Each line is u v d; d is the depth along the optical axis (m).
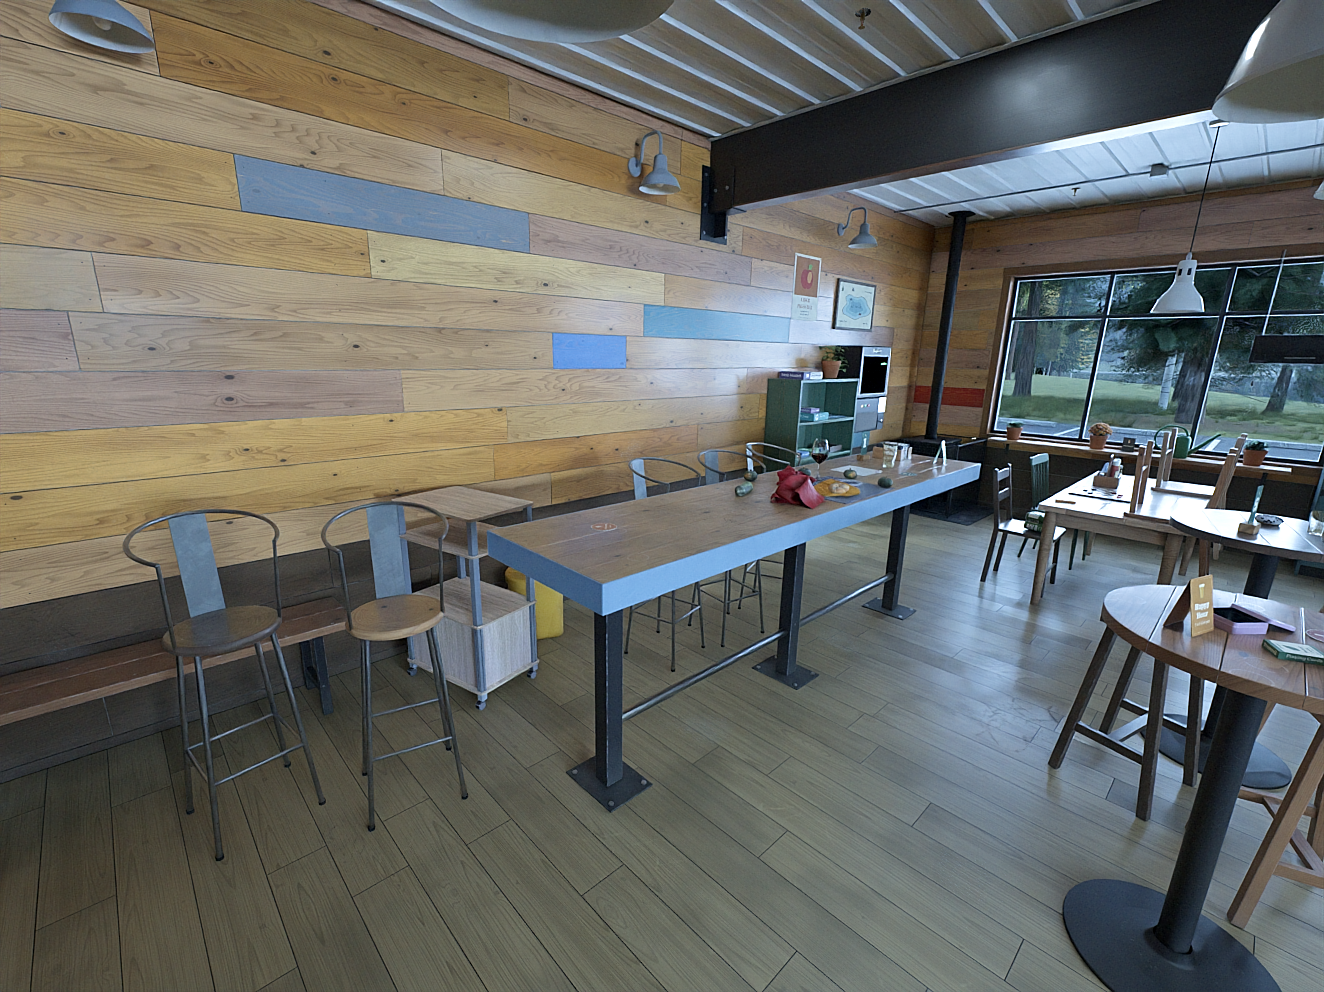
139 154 2.242
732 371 4.886
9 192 2.040
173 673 2.332
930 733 2.747
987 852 2.092
